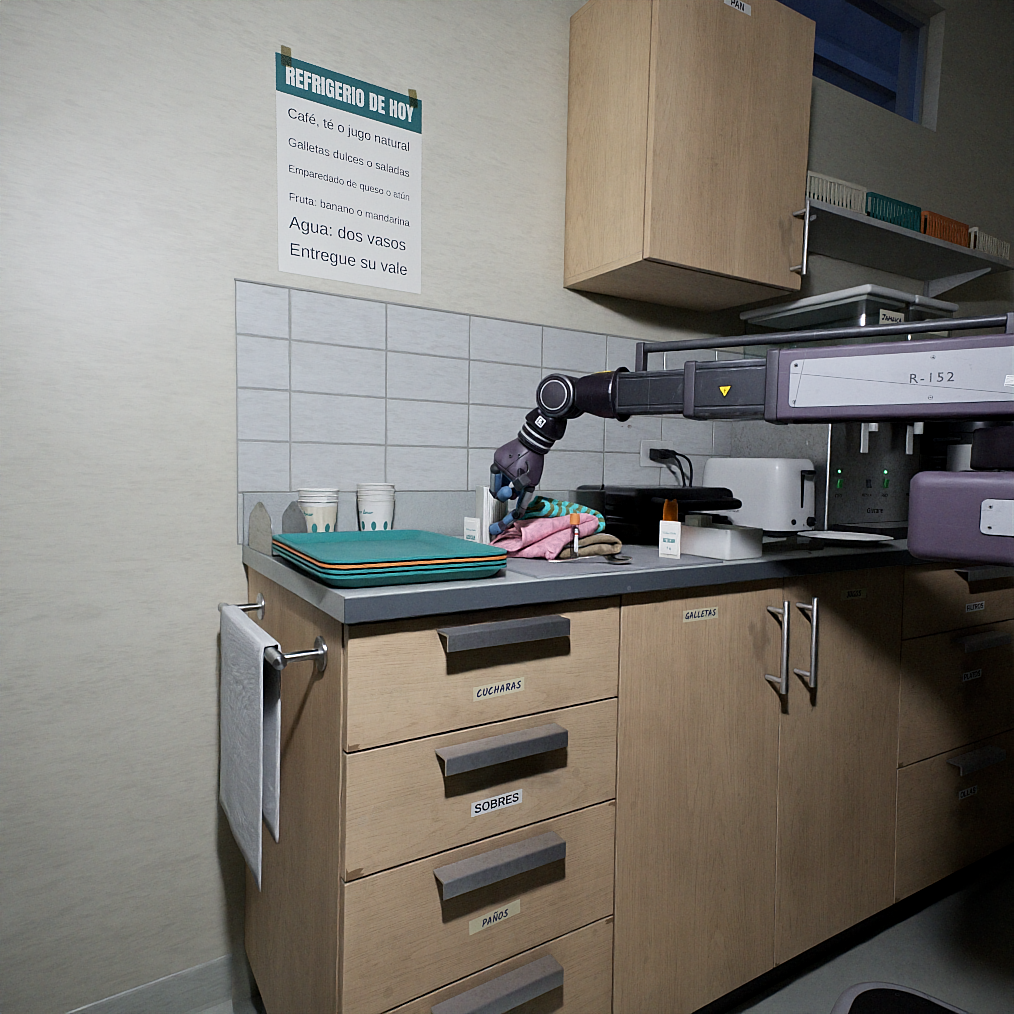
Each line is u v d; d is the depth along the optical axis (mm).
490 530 1209
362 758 906
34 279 1177
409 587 928
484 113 1594
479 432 1625
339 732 912
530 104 1656
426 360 1545
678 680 1202
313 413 1420
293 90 1374
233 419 1347
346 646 892
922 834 1638
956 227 2207
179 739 1330
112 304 1235
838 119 2252
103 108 1216
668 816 1205
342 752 912
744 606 1281
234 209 1330
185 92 1279
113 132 1225
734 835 1298
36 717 1212
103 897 1282
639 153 1498
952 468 1895
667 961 1221
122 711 1278
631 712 1148
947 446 2087
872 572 1485
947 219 2177
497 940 1033
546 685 1055
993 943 1649
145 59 1245
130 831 1297
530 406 1695
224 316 1330
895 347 860
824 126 2218
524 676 1032
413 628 933
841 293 1721
